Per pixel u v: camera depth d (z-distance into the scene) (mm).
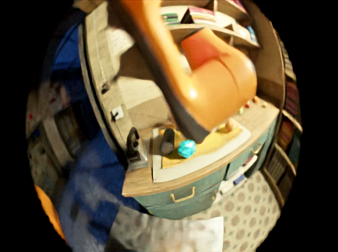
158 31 53
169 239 173
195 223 199
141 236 191
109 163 1946
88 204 951
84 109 4317
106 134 892
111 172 1659
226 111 100
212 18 287
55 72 1276
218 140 408
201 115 106
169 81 86
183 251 122
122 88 665
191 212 576
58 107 2042
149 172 410
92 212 823
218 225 156
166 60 71
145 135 720
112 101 697
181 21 425
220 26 458
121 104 715
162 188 324
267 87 495
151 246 155
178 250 130
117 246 136
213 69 95
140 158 434
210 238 130
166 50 65
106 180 1481
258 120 372
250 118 429
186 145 373
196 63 151
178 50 588
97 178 1564
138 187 351
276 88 318
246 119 443
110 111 727
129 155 417
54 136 1436
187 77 114
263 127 306
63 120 3395
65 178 1635
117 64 579
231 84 84
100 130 5014
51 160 1281
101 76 597
